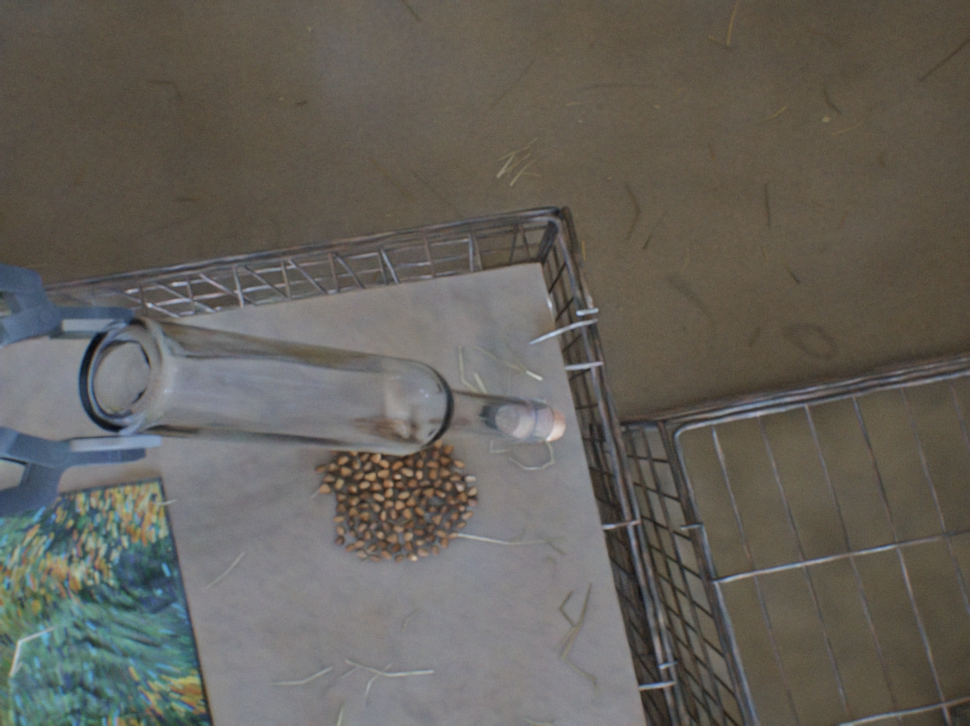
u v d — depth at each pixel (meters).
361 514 1.165
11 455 0.598
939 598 1.938
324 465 1.167
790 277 1.981
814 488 1.947
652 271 1.982
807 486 1.947
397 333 1.184
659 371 1.973
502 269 1.187
